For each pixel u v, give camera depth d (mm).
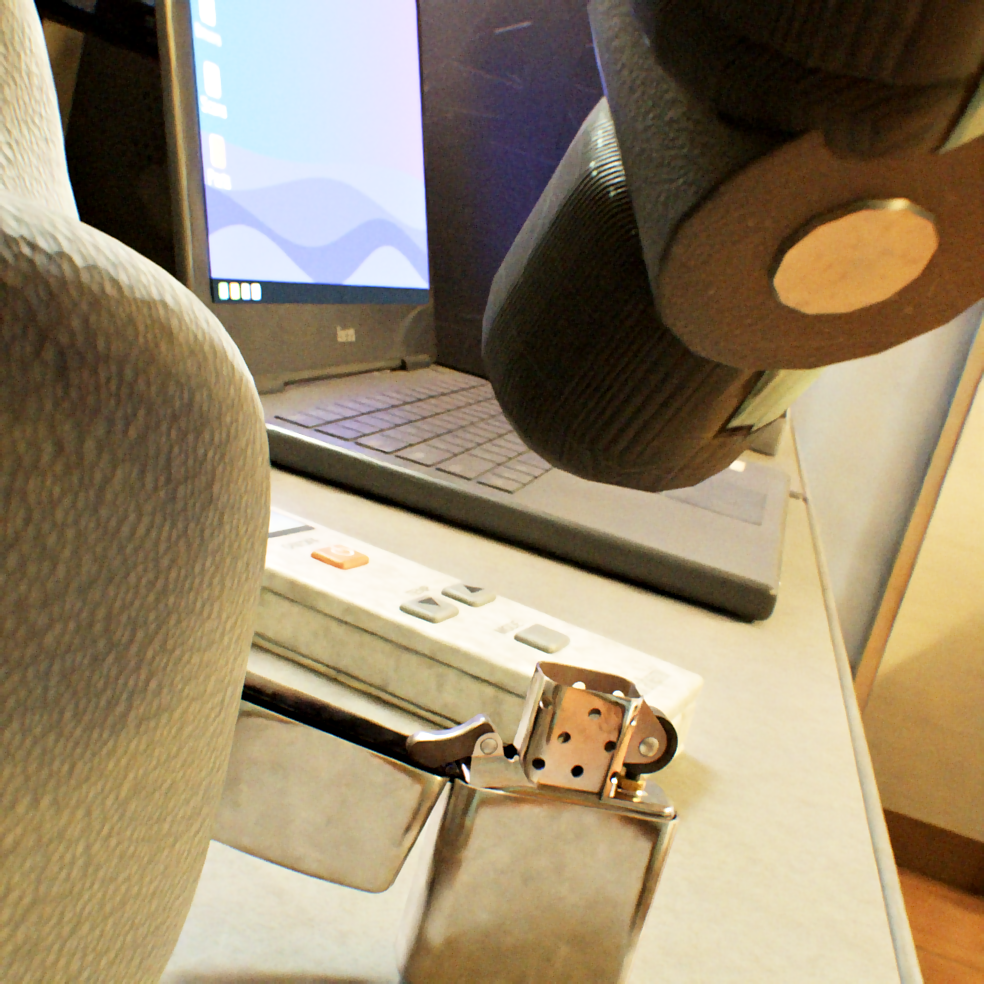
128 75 944
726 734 362
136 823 113
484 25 889
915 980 258
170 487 103
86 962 112
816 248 78
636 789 209
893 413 2205
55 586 92
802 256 78
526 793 202
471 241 912
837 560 2259
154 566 104
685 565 486
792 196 74
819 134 70
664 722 207
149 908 121
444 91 901
